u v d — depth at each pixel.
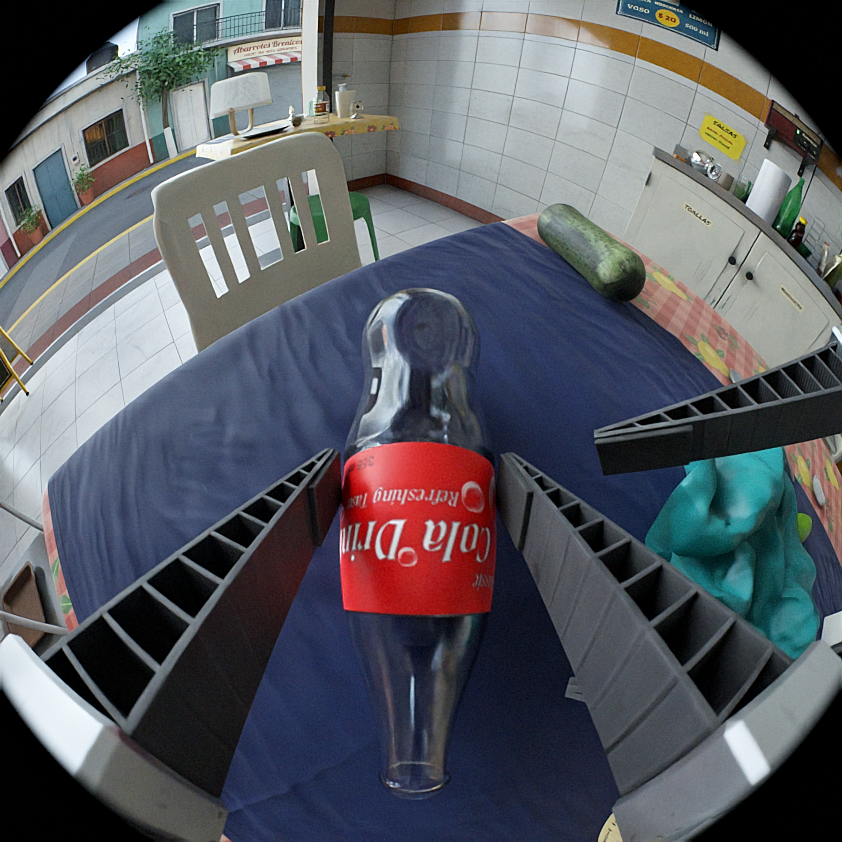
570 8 0.463
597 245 0.240
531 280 0.265
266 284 0.599
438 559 0.089
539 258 0.290
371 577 0.089
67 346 1.182
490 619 0.128
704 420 0.072
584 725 0.097
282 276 0.617
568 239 0.263
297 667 0.110
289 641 0.116
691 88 0.469
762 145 0.401
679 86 0.507
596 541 0.067
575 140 1.119
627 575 0.056
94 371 1.092
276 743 0.087
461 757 0.091
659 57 0.444
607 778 0.075
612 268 0.229
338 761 0.086
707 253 0.764
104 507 0.131
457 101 1.361
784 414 0.056
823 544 0.135
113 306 1.364
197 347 0.556
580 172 1.236
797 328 0.573
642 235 0.939
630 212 1.188
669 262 0.916
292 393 0.183
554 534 0.070
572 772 0.081
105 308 1.359
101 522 0.126
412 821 0.068
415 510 0.095
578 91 0.886
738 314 0.780
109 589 0.108
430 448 0.105
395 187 2.238
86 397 1.010
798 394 0.051
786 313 0.593
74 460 0.141
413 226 1.815
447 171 1.825
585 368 0.212
